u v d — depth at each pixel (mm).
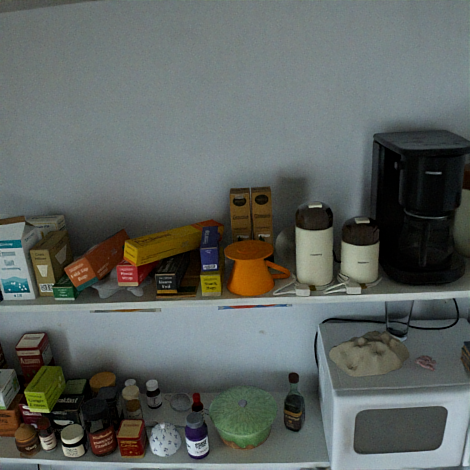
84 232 1369
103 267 1146
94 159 1287
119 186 1312
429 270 1064
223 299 1085
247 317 1445
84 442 1316
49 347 1491
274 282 1142
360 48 1151
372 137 1228
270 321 1446
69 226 1364
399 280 1083
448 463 1163
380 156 1134
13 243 1091
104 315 1468
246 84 1196
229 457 1291
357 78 1177
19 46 1187
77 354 1528
